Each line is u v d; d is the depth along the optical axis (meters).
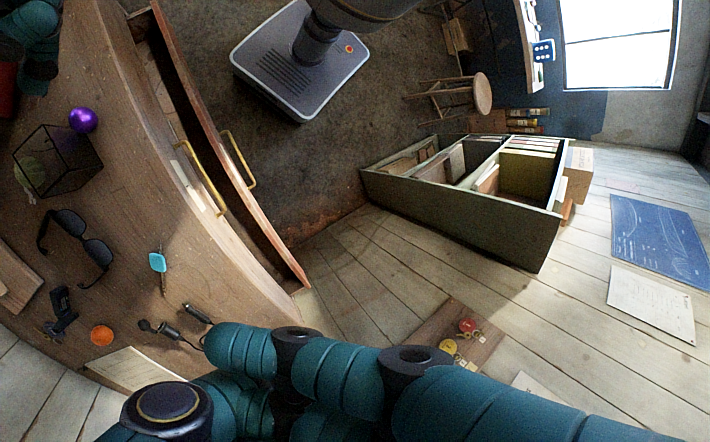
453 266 0.710
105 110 0.140
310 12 0.467
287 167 1.134
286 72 0.716
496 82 1.508
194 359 0.323
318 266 1.040
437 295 0.631
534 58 0.764
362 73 1.159
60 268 0.131
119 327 0.211
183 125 0.402
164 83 0.331
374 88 1.242
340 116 1.194
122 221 0.197
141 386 0.242
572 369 0.212
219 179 0.506
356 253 1.028
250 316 0.376
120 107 0.153
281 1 0.731
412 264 0.815
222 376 0.060
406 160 1.318
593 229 0.456
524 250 0.510
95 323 0.177
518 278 0.518
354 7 0.301
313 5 0.321
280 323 0.425
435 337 0.484
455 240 0.827
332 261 1.039
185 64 0.322
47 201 0.107
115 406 0.172
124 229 0.202
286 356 0.060
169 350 0.283
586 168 0.477
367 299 0.741
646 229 0.277
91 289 0.172
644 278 0.205
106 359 0.188
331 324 0.686
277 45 0.647
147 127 0.191
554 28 0.710
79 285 0.152
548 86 1.061
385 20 0.357
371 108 1.284
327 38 0.549
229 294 0.337
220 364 0.054
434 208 0.883
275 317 0.412
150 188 0.216
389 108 1.357
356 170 1.383
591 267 0.367
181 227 0.260
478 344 0.403
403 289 0.719
